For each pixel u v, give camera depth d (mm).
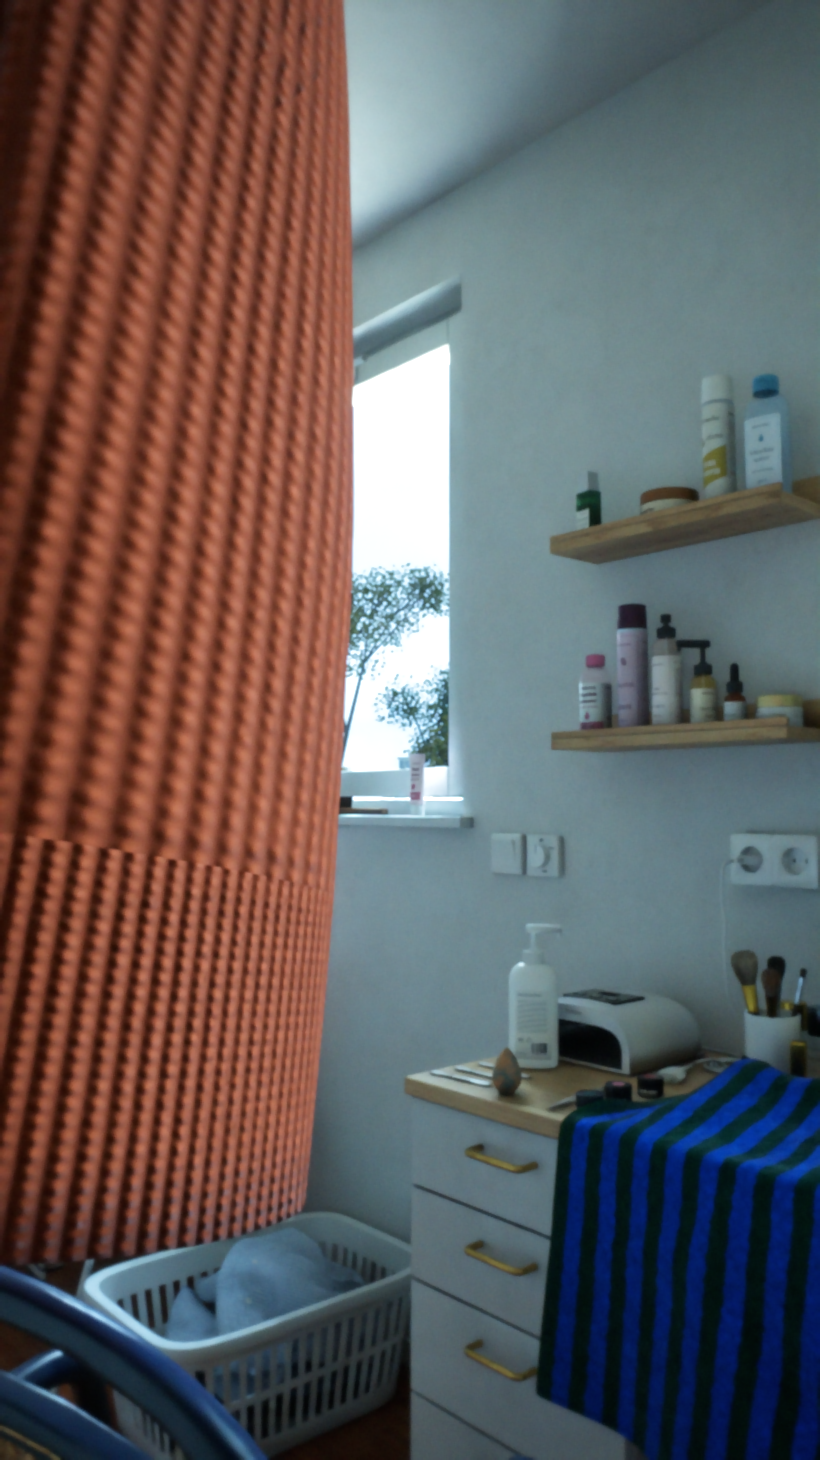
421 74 1871
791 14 1653
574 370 1965
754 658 1662
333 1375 2012
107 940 149
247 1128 167
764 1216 1084
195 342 170
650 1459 1175
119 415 157
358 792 2475
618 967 1829
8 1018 139
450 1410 1433
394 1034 2254
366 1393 2040
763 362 1671
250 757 171
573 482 1955
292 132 193
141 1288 2037
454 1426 1426
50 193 152
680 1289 1147
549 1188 1324
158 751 157
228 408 175
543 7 1704
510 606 2060
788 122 1652
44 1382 954
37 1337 523
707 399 1640
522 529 2046
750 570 1674
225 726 167
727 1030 1665
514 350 2083
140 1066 151
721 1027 1673
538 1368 1286
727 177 1733
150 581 159
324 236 201
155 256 165
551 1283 1284
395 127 2024
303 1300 1909
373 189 2236
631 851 1820
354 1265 2317
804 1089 1228
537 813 1984
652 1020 1565
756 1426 1067
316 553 191
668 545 1760
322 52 206
